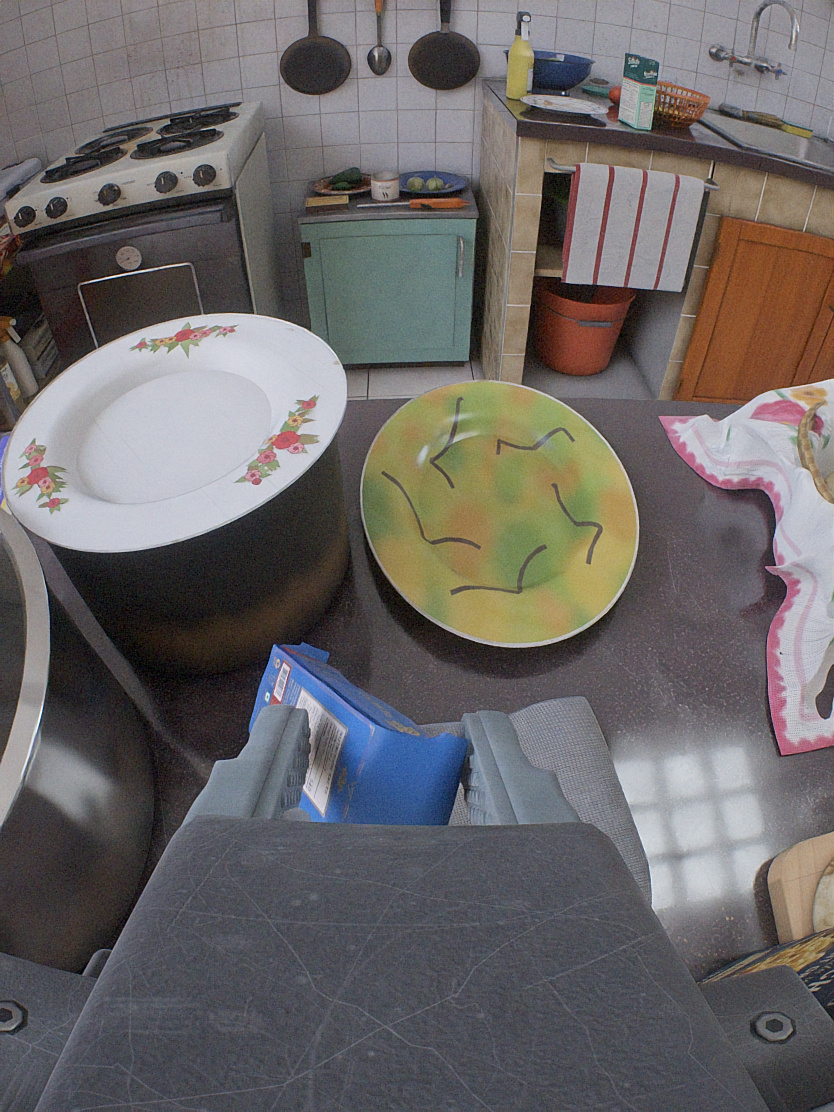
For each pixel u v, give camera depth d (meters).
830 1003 0.102
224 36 1.300
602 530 0.405
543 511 0.433
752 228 1.277
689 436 0.477
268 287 1.632
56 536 0.261
